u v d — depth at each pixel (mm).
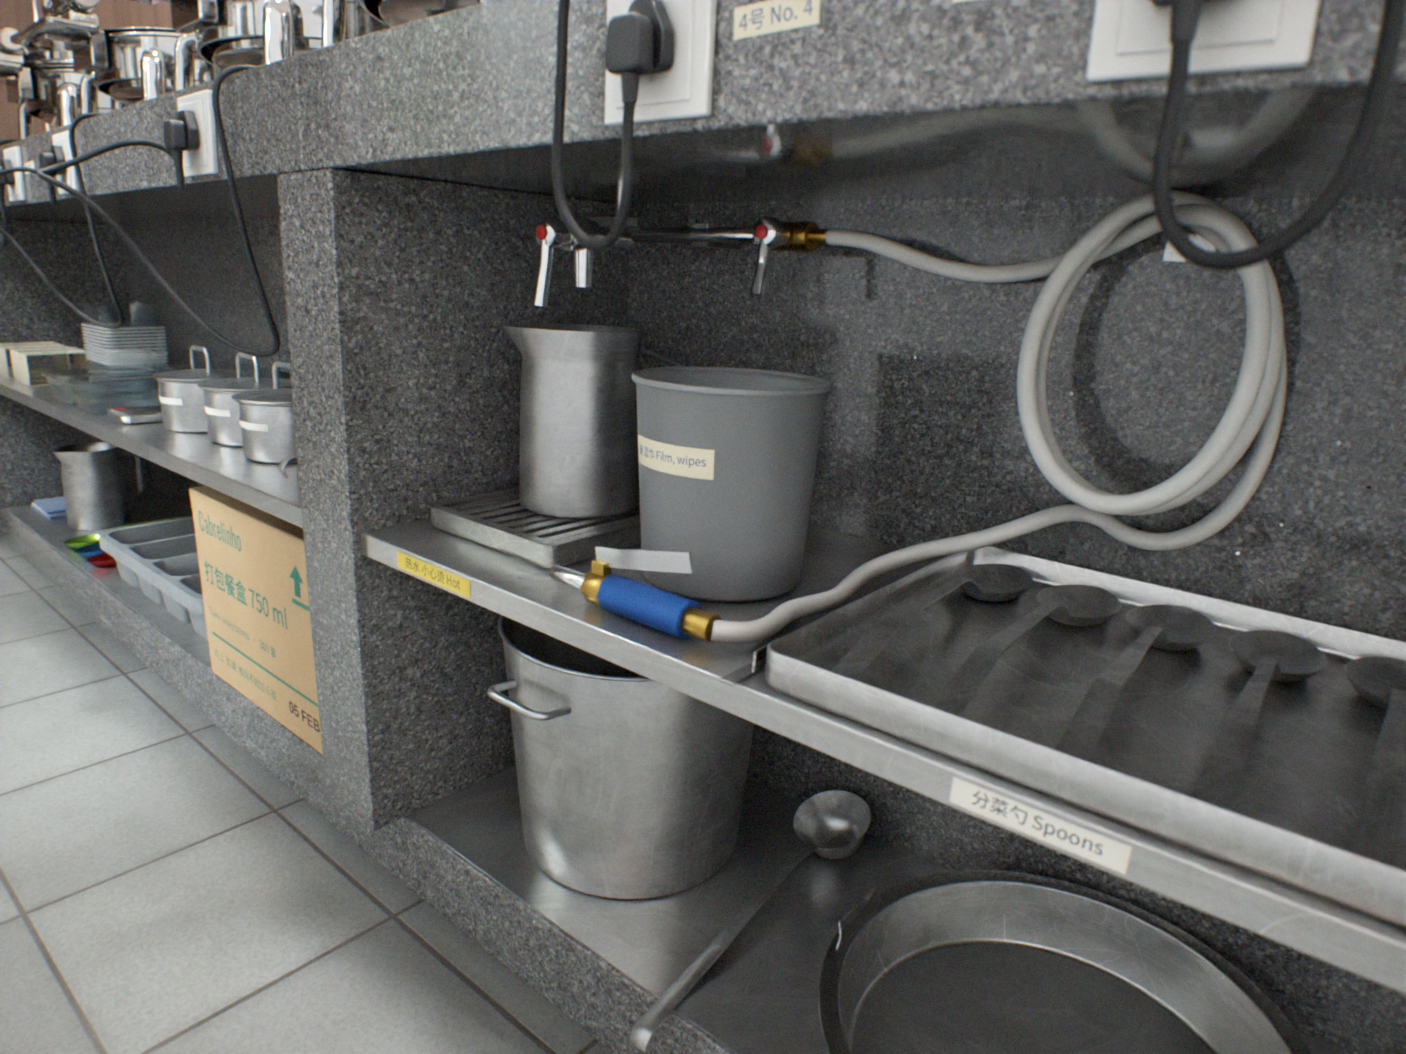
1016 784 492
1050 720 561
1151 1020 774
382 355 879
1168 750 528
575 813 877
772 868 967
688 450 711
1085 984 815
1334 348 660
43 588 1927
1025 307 807
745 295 1008
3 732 1334
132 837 1111
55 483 2246
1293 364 679
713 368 849
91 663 1583
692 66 510
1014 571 820
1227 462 679
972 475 872
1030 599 784
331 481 902
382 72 718
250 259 917
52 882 1018
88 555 1836
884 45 441
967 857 956
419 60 684
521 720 892
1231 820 419
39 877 1024
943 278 853
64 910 975
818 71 467
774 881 900
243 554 1189
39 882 1016
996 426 847
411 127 706
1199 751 528
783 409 703
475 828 1011
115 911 980
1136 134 456
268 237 1720
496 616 1070
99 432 1419
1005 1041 748
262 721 1258
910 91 437
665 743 842
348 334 846
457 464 978
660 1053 789
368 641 937
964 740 505
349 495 885
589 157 667
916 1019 769
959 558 839
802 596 777
